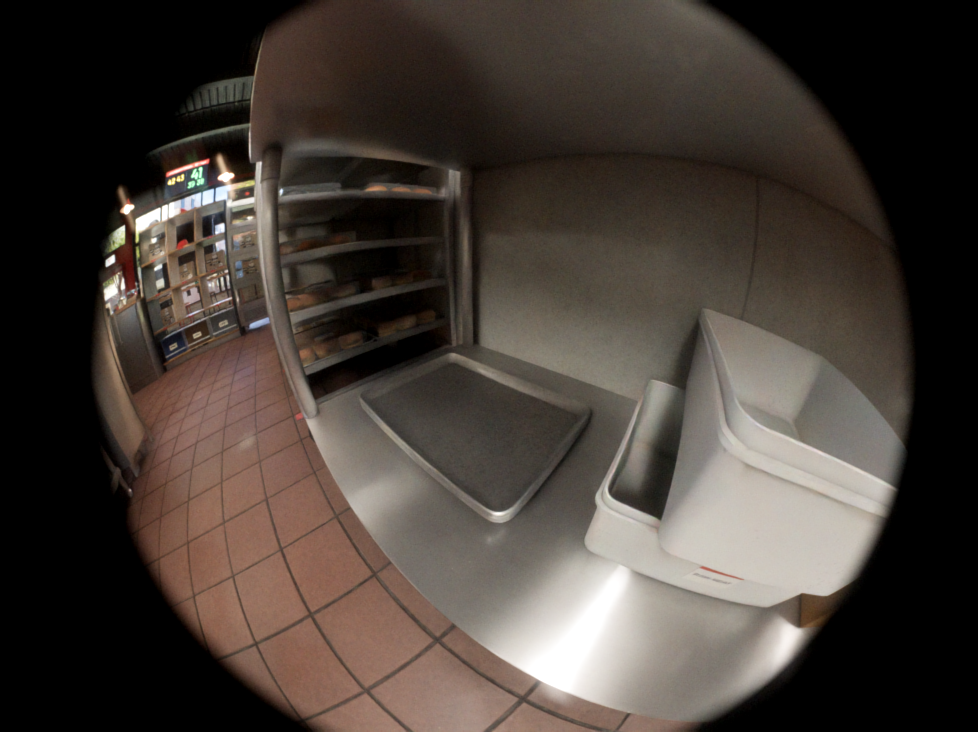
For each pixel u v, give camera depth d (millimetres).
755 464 72
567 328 709
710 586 147
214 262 1281
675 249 444
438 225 882
